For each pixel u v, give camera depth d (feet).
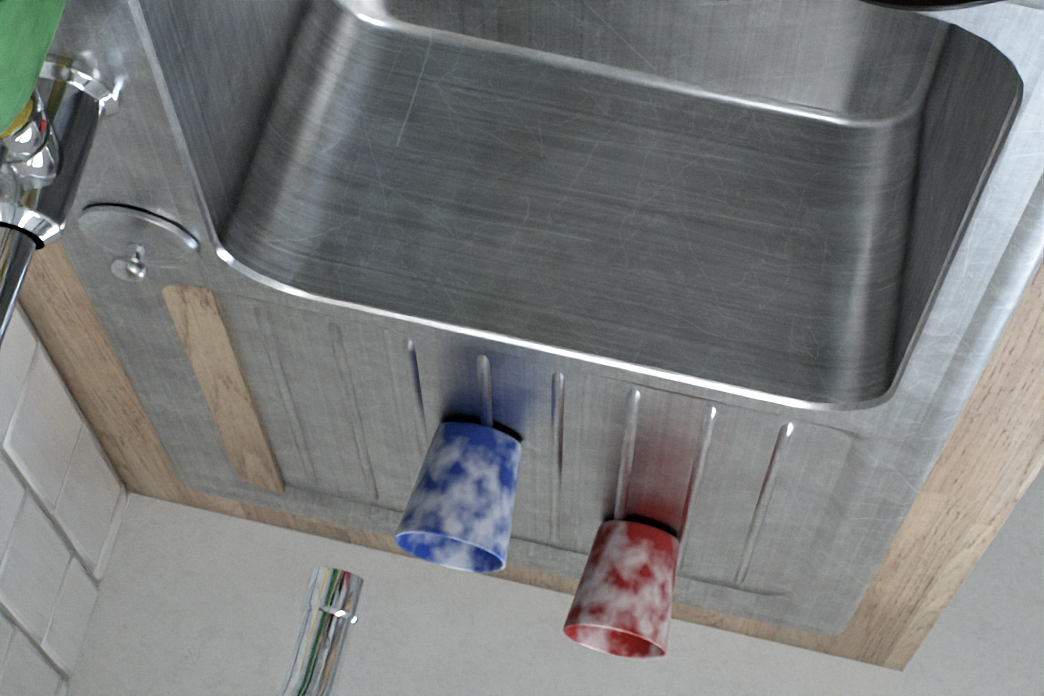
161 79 3.353
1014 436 3.867
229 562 5.615
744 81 4.078
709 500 4.646
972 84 3.286
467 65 4.174
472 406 4.451
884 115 4.064
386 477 5.054
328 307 4.065
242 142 3.890
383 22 4.188
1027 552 5.611
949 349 3.565
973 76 3.289
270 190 4.044
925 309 3.466
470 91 4.157
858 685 5.489
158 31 3.265
